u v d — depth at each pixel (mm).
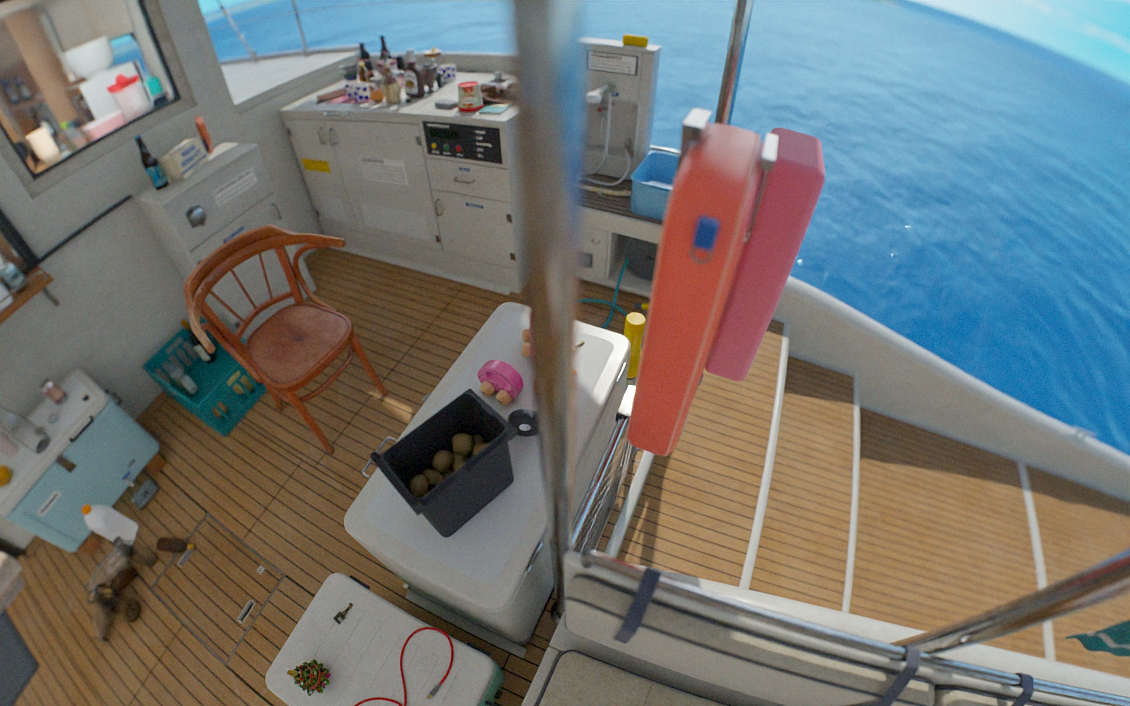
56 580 1238
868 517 2329
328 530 1539
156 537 1438
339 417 1880
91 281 1450
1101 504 2217
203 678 1127
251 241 1479
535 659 1286
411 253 2524
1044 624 1775
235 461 1705
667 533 1822
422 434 891
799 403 2576
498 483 970
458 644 1010
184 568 1375
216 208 1691
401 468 895
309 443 1786
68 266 1332
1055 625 1752
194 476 1640
